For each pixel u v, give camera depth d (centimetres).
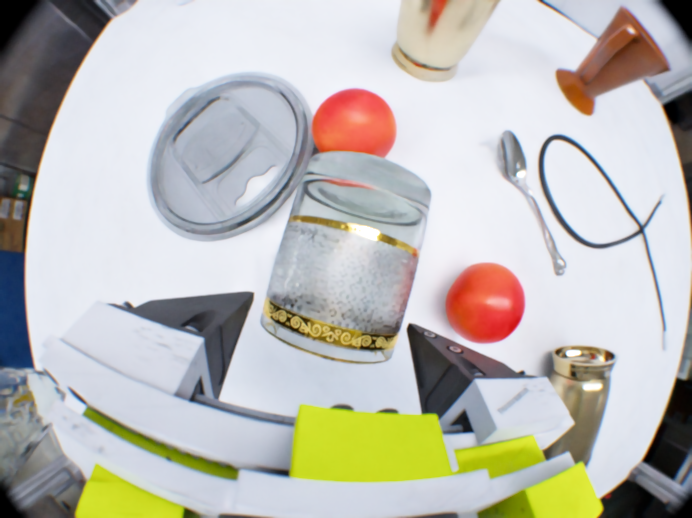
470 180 18.3
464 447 5.9
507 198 18.4
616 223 18.5
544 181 17.8
